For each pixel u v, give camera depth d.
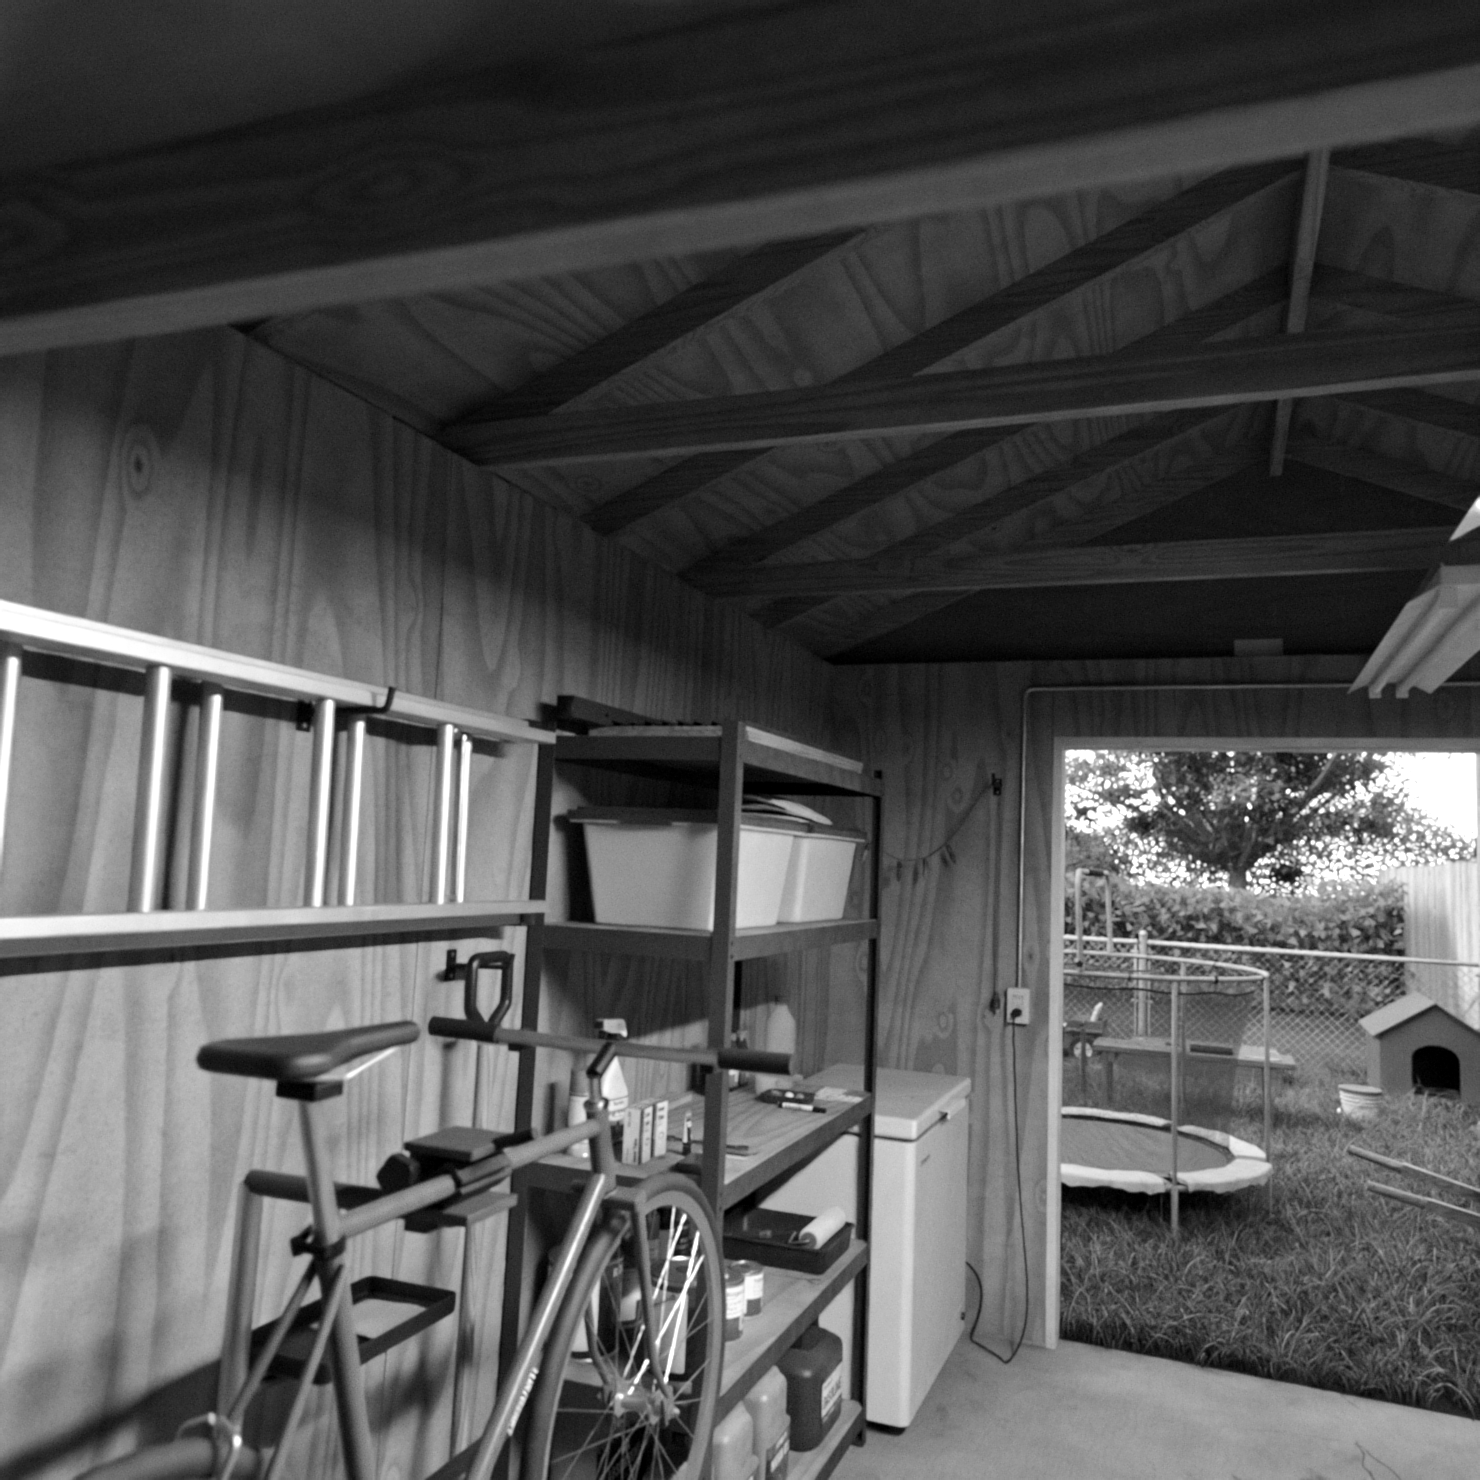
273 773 1.874
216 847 1.770
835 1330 3.410
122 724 1.620
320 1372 1.612
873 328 2.657
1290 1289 4.467
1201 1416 3.584
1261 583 4.136
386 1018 2.130
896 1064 4.309
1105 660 4.202
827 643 4.625
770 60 0.543
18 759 1.484
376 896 2.102
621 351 2.337
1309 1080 9.056
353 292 0.648
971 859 4.293
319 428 1.968
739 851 2.594
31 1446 1.513
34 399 1.504
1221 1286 4.481
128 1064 1.633
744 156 0.542
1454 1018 8.756
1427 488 3.940
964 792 4.329
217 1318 1.782
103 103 0.645
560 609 2.682
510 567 2.493
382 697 1.901
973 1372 3.804
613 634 2.916
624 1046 1.828
